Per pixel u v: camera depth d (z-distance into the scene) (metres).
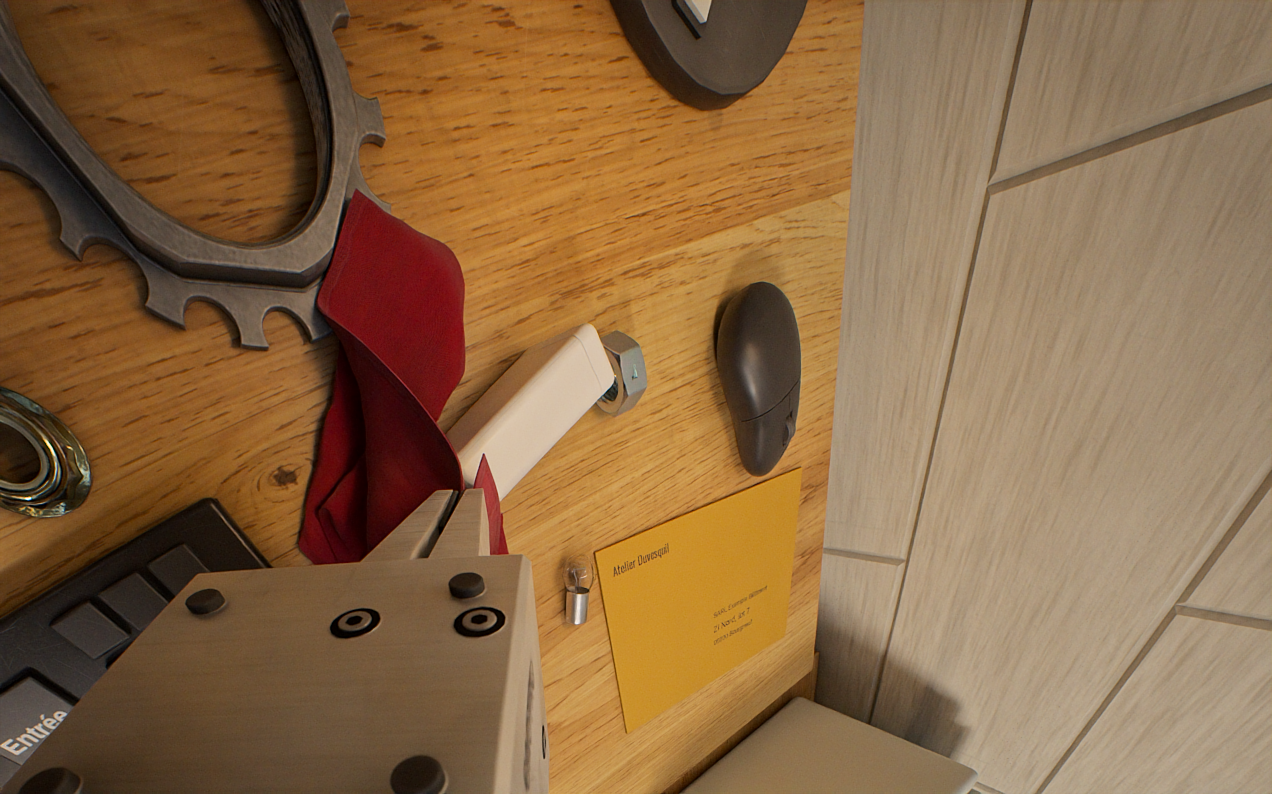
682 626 0.373
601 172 0.188
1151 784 0.361
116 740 0.055
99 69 0.113
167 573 0.166
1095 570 0.312
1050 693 0.386
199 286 0.141
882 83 0.245
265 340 0.157
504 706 0.057
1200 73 0.174
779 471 0.347
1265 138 0.172
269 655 0.065
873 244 0.295
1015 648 0.388
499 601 0.072
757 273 0.253
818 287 0.280
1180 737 0.327
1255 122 0.172
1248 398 0.217
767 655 0.471
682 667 0.399
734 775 0.520
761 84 0.202
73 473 0.144
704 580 0.359
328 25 0.126
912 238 0.279
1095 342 0.247
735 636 0.419
